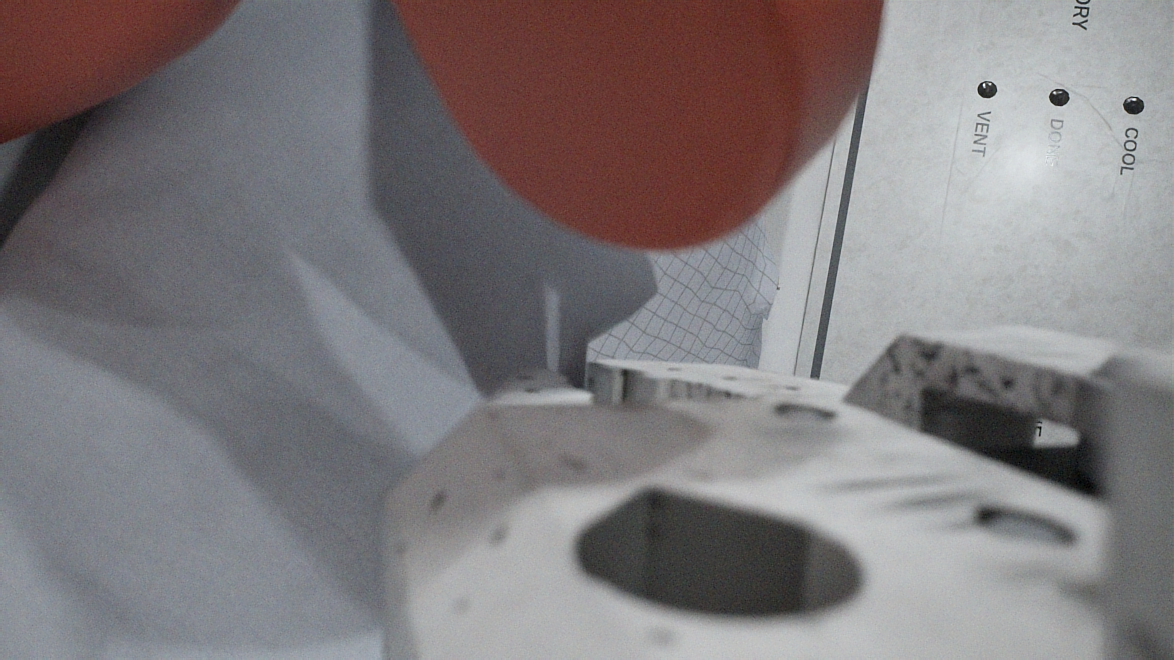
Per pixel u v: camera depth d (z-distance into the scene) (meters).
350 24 0.124
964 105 0.341
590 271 0.120
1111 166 0.327
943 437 0.077
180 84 0.116
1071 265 0.322
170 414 0.102
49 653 0.091
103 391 0.099
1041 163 0.331
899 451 0.053
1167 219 0.320
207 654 0.097
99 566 0.095
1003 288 0.325
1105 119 0.330
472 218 0.130
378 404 0.117
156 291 0.106
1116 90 0.332
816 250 0.340
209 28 0.078
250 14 0.120
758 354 0.287
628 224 0.051
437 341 0.125
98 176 0.110
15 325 0.099
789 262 0.342
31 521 0.093
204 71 0.117
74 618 0.092
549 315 0.127
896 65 0.348
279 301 0.113
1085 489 0.061
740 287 0.246
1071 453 0.069
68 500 0.095
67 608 0.092
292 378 0.111
